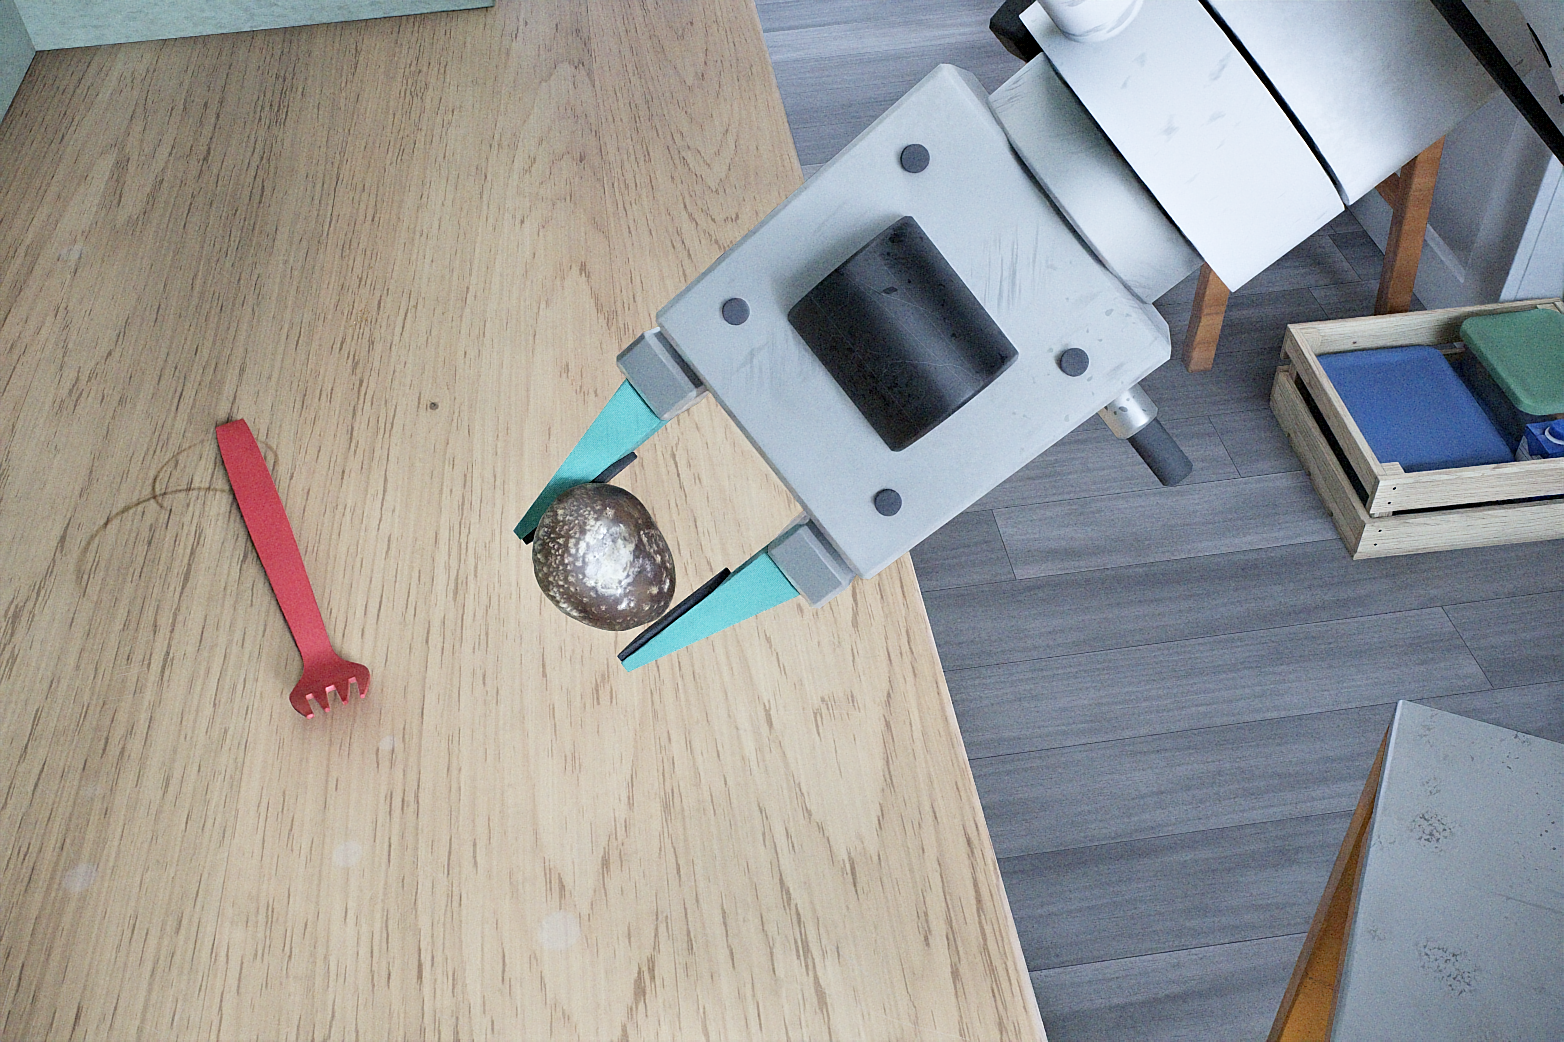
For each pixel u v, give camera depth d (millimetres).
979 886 450
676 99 818
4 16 855
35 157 804
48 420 638
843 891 451
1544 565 1725
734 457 598
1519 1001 531
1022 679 1640
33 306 701
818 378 324
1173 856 1468
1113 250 300
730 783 482
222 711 515
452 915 451
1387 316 1869
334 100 836
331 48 883
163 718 514
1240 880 1445
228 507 591
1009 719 1601
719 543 563
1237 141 279
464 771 491
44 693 525
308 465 607
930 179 308
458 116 816
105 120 831
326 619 544
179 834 478
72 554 575
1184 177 283
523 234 726
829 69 2697
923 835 464
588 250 713
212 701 518
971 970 430
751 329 325
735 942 440
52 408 644
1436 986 536
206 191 770
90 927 455
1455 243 2009
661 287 688
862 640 524
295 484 600
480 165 776
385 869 465
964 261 310
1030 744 1575
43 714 518
